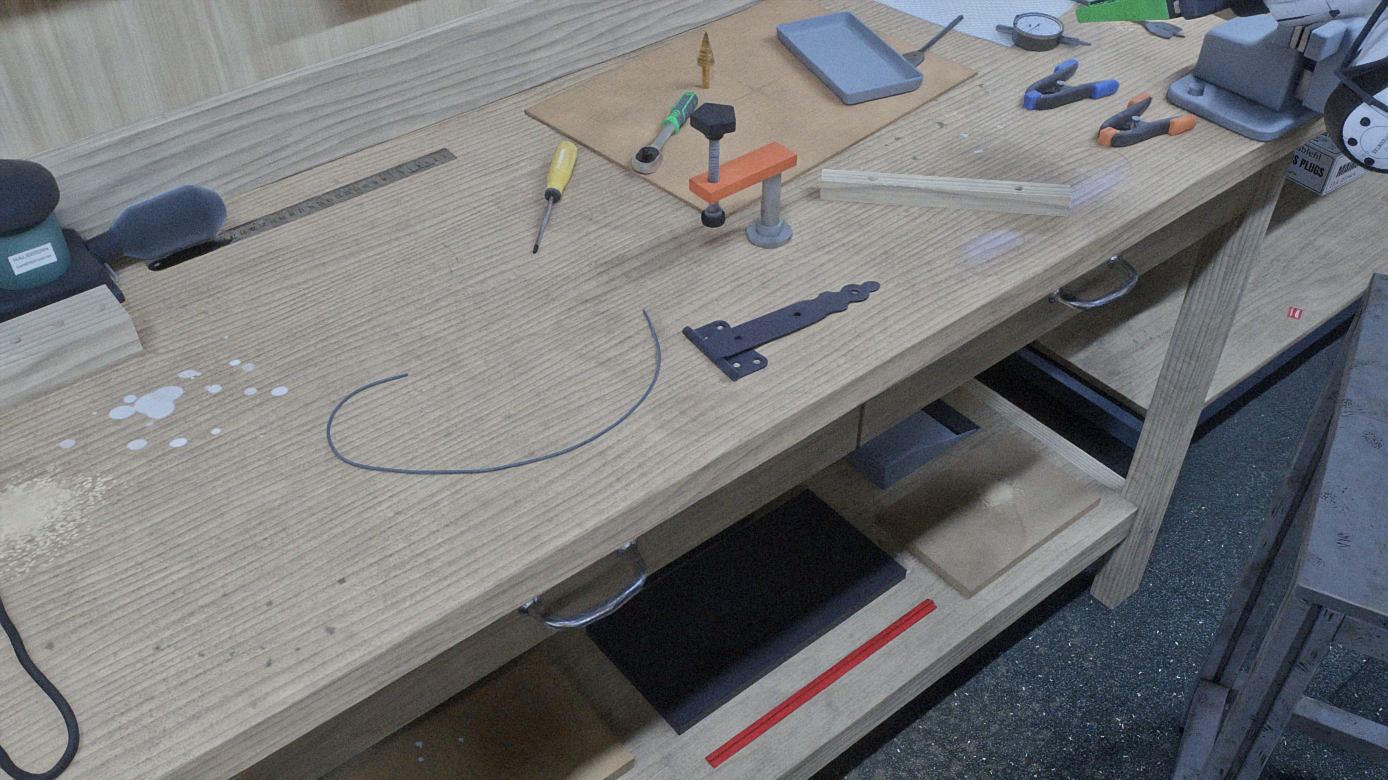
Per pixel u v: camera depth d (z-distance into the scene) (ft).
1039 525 5.980
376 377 3.508
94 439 3.328
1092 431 7.625
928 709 6.175
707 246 3.968
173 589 2.955
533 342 3.620
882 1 5.251
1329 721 5.600
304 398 3.445
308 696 2.752
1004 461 6.296
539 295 3.783
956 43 4.977
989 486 6.166
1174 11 3.671
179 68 3.904
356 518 3.118
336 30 4.167
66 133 3.792
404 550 3.041
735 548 5.876
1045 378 7.251
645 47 4.960
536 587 3.073
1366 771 5.931
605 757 5.052
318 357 3.572
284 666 2.793
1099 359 7.218
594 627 5.540
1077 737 6.060
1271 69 4.418
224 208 3.932
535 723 5.169
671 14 4.961
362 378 3.505
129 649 2.829
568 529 3.090
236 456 3.280
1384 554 3.468
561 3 4.601
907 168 4.303
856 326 3.671
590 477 3.221
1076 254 3.964
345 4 4.139
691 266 3.890
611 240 3.993
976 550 5.865
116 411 3.407
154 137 3.901
